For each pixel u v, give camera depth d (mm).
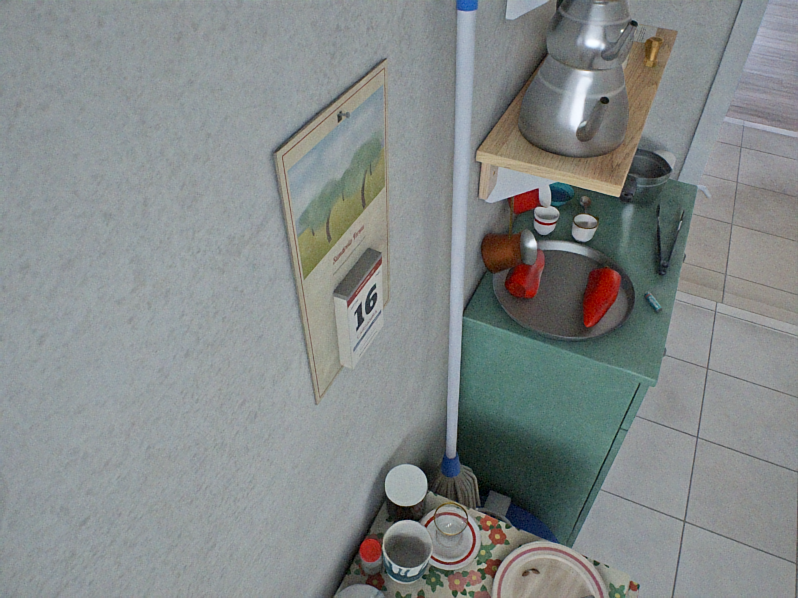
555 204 1491
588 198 1533
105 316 356
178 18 337
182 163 377
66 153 298
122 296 364
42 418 335
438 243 955
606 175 935
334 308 653
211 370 478
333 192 566
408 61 641
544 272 1338
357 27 522
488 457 1565
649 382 1141
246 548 639
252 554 659
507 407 1392
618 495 1913
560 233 1438
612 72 907
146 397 414
